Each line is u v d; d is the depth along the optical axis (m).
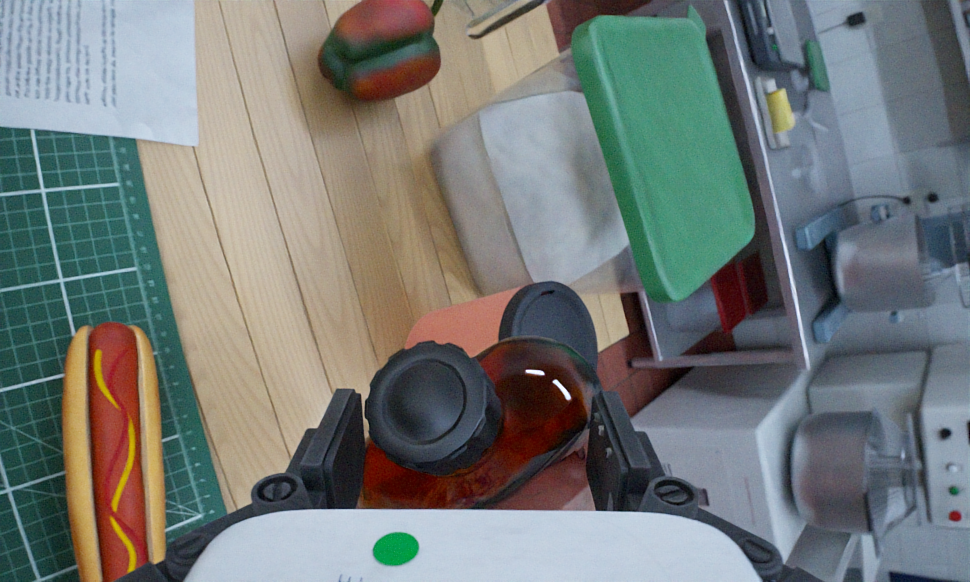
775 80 1.894
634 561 0.093
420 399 0.135
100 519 0.265
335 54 0.384
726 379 2.289
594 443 0.169
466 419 0.132
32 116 0.279
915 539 2.322
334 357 0.399
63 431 0.262
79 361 0.264
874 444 1.922
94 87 0.303
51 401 0.276
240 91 0.370
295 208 0.391
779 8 1.786
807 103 2.010
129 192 0.314
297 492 0.128
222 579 0.088
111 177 0.307
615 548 0.095
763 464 1.774
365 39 0.372
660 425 2.014
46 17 0.287
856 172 2.153
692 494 0.131
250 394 0.355
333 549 0.094
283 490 0.129
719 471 1.877
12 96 0.273
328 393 0.393
